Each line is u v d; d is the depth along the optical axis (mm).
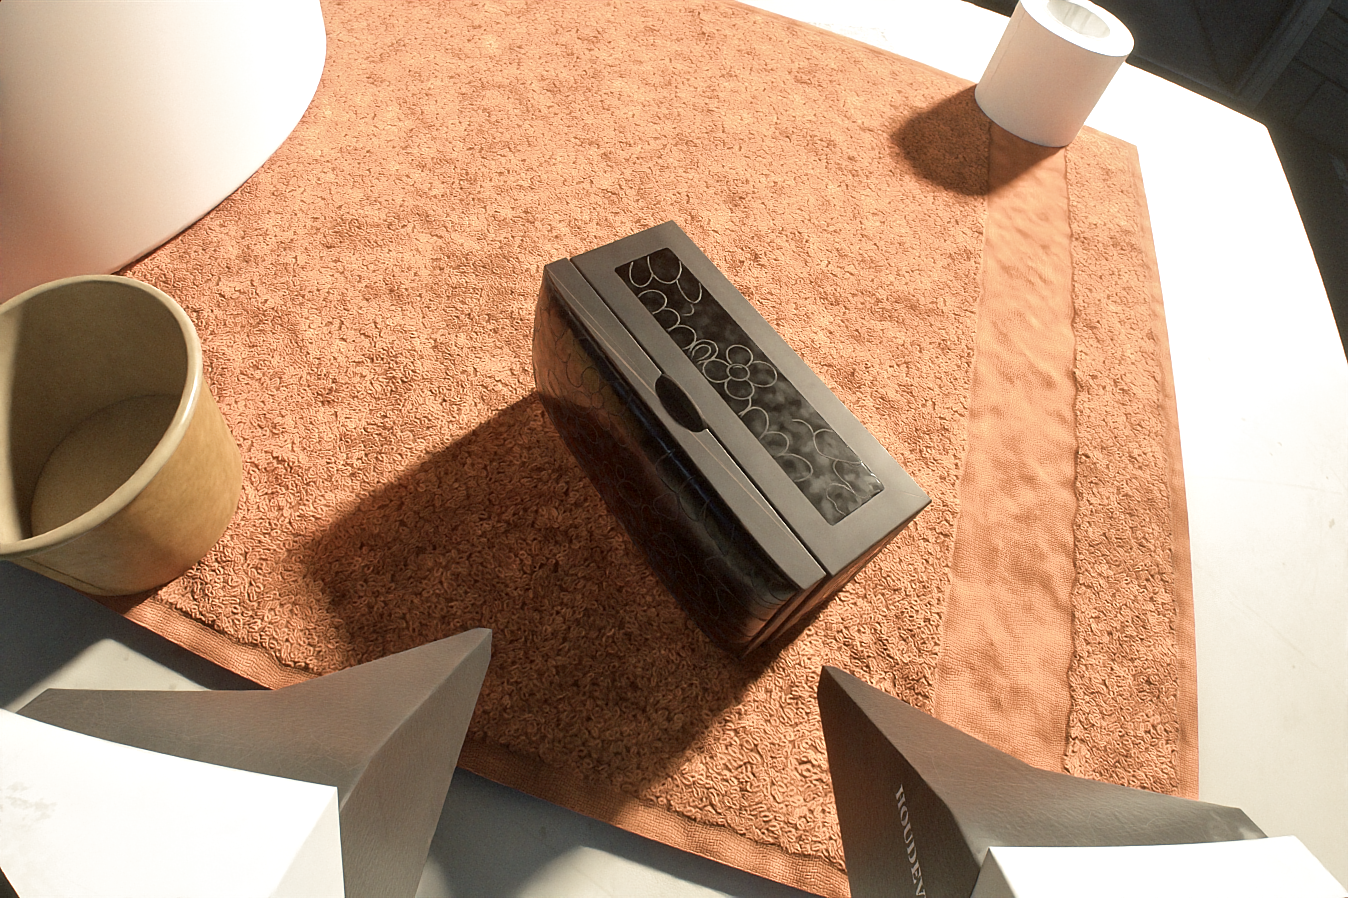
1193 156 351
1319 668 204
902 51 354
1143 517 219
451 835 153
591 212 254
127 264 211
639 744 165
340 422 197
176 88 190
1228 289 296
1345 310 1723
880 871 83
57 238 185
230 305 212
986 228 282
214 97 205
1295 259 320
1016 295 264
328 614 169
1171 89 389
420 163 255
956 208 285
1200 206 327
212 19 190
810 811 162
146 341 169
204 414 155
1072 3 301
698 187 269
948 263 267
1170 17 2539
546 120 277
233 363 201
